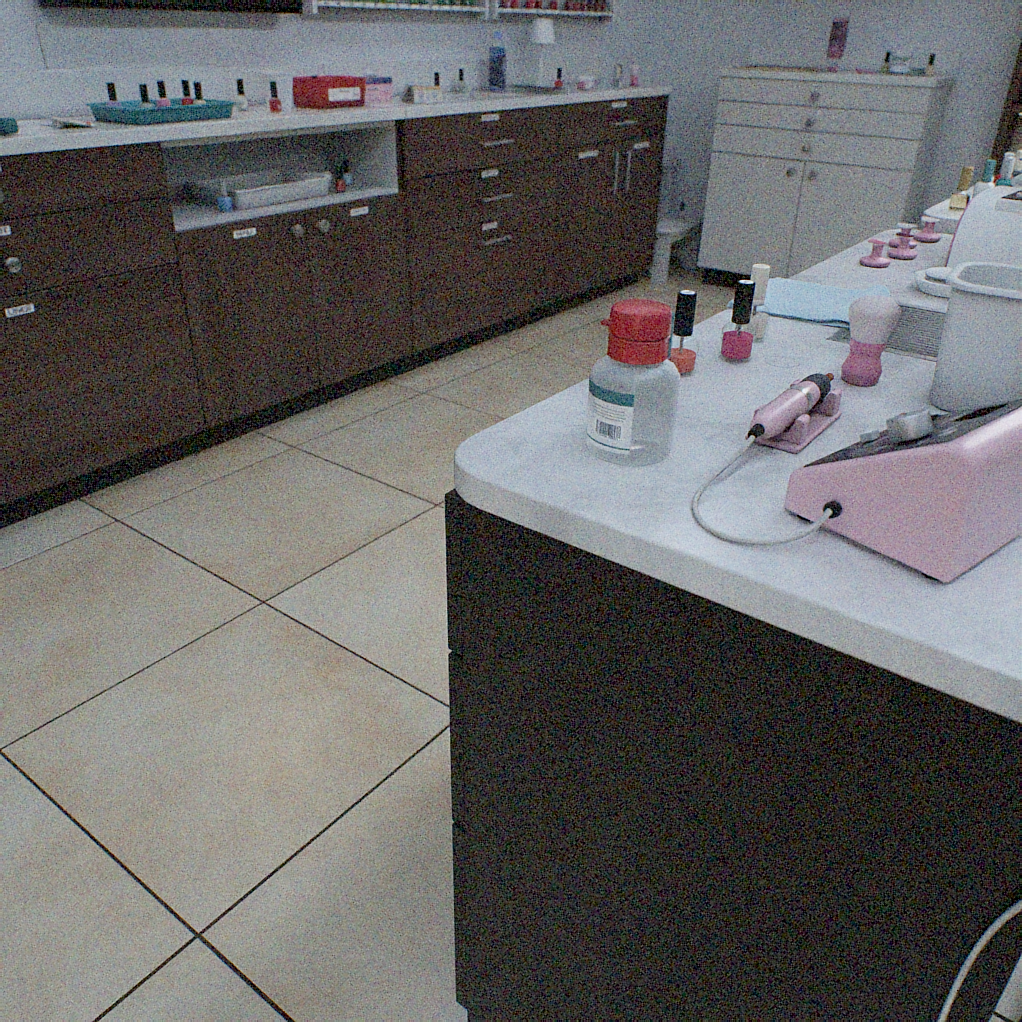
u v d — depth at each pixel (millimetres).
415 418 2635
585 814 715
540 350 3205
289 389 2498
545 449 667
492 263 3056
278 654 1644
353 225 2499
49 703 1516
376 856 1250
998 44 3253
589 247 3519
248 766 1396
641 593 587
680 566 546
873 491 522
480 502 635
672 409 635
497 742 751
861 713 517
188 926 1150
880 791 530
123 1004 1056
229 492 2203
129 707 1510
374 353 2728
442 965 1107
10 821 1293
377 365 2755
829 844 570
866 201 3462
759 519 577
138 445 2167
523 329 3422
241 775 1379
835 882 579
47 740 1438
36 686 1554
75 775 1373
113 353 2040
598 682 646
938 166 3522
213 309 2217
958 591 507
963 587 510
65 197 1846
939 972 555
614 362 628
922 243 1341
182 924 1151
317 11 2501
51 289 1882
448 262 2871
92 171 1874
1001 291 675
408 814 1317
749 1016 685
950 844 514
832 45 3397
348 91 2450
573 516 585
